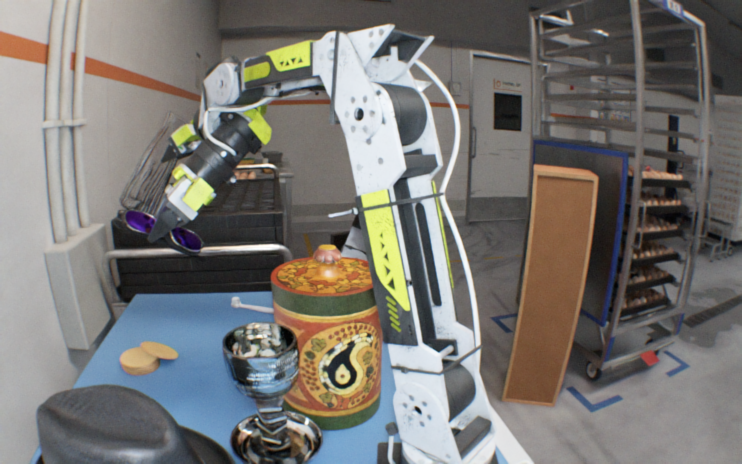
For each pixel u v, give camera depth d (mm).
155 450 301
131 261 1094
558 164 2083
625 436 1414
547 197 1582
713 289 2844
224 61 683
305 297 459
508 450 451
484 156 5292
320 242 4538
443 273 379
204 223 1114
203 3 2956
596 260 1813
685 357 1918
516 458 434
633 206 1559
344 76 345
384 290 357
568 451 1413
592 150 1785
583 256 1566
